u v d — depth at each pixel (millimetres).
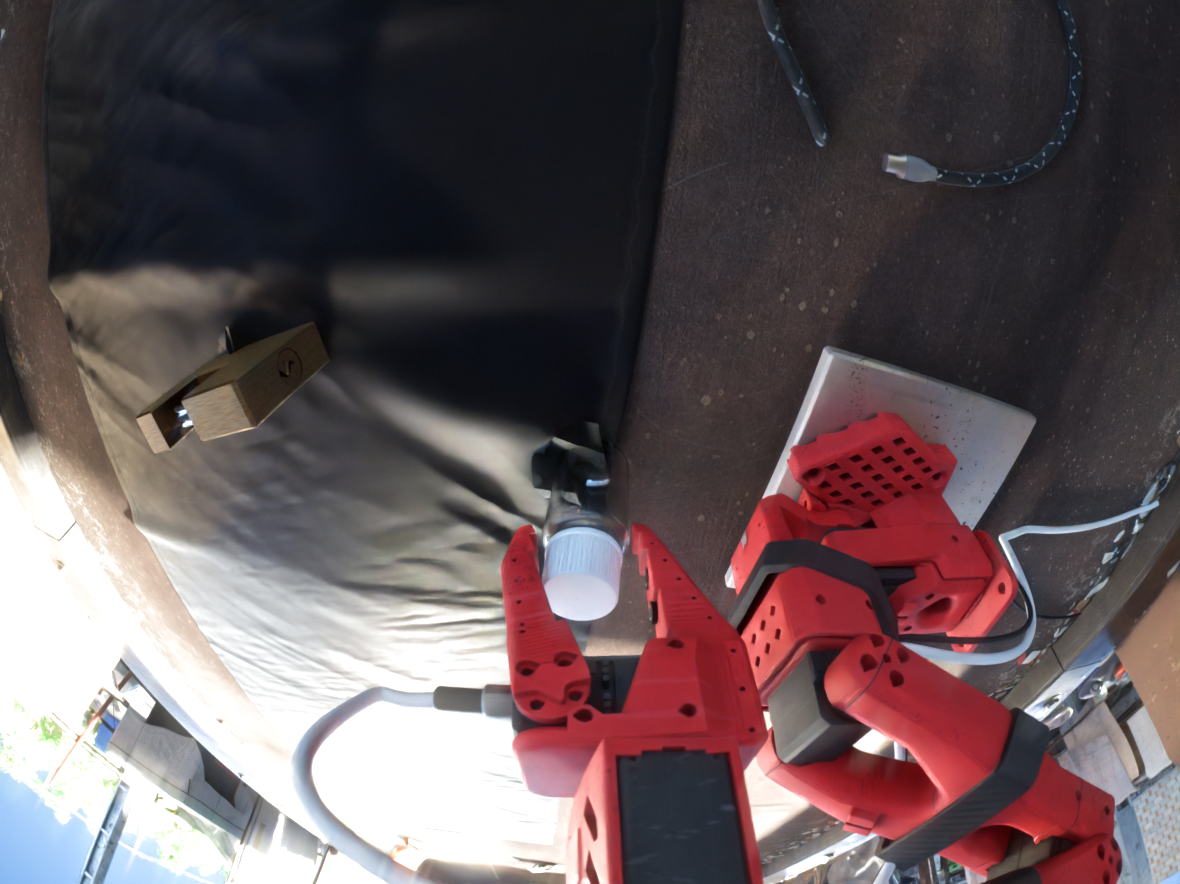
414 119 164
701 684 115
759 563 171
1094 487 230
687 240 186
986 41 118
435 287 200
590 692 120
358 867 1238
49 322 217
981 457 215
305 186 178
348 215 185
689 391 221
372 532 282
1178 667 204
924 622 180
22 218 170
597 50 148
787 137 160
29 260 189
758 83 150
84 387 245
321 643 363
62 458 292
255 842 1620
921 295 186
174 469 275
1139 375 183
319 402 237
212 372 199
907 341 198
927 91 139
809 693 131
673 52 146
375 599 318
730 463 239
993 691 371
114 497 305
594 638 320
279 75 149
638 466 244
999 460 215
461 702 131
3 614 257
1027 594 184
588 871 80
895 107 146
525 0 136
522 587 161
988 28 114
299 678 410
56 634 342
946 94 137
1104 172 132
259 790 715
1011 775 82
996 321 186
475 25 142
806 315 198
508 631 145
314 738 90
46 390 251
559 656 125
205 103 153
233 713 530
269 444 254
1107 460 218
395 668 368
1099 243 152
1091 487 230
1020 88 125
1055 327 181
